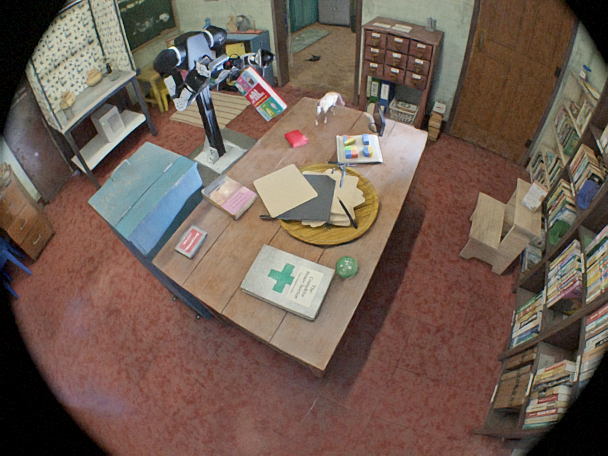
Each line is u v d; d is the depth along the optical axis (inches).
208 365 52.77
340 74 128.50
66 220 77.85
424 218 75.78
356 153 46.55
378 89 89.00
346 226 39.49
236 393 49.19
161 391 47.57
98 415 39.75
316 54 145.75
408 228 73.95
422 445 40.22
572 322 28.89
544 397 26.63
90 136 97.98
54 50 59.08
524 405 29.80
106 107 85.47
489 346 52.38
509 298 59.16
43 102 54.38
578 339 30.38
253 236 38.88
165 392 47.56
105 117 82.40
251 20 100.36
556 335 33.04
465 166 88.42
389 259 68.57
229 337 57.14
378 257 36.46
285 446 42.02
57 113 72.24
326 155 48.51
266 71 112.42
